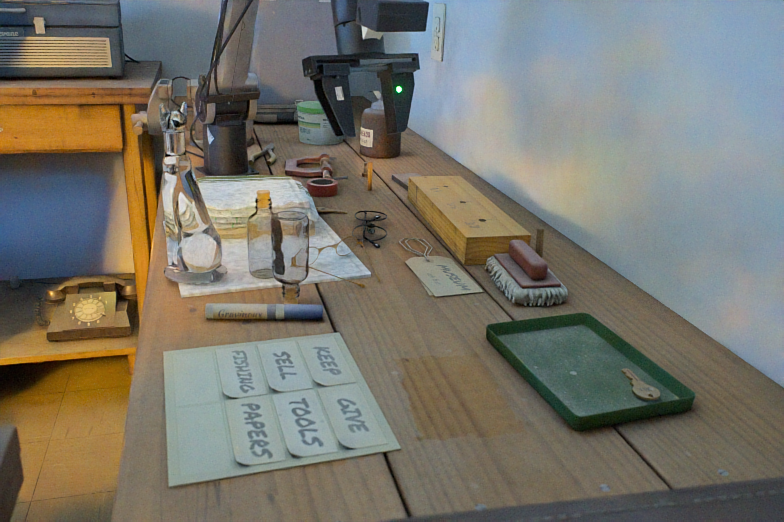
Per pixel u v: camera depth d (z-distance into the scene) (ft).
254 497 1.568
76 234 7.132
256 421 1.830
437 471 1.678
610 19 2.912
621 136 2.887
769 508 1.115
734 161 2.278
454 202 3.359
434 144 5.221
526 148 3.743
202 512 1.516
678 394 2.019
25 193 6.864
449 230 3.113
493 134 4.155
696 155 2.453
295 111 5.634
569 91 3.272
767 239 2.162
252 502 1.552
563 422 1.891
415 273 2.818
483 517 1.073
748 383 2.122
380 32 2.680
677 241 2.580
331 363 2.126
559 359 2.210
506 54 3.915
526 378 2.069
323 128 4.967
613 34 2.898
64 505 5.040
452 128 4.827
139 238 5.583
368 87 7.146
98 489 5.213
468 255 2.928
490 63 4.136
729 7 2.257
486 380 2.080
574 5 3.182
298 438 1.769
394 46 6.119
